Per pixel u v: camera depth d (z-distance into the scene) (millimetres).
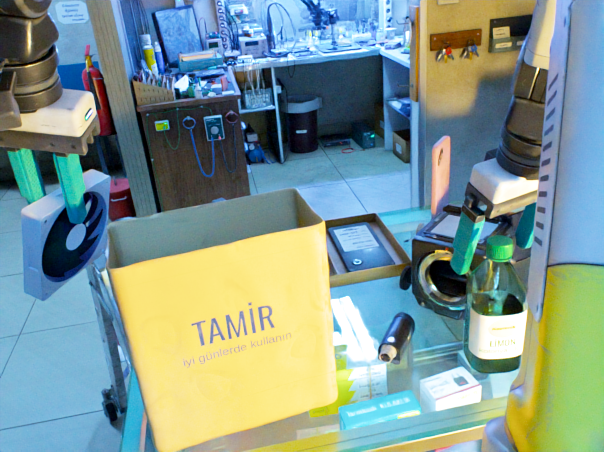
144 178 3197
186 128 3118
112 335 1706
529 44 489
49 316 2625
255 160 4261
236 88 3232
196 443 616
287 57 4046
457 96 2211
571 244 217
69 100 545
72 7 4029
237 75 4447
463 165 2343
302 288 580
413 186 2416
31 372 2266
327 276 589
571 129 218
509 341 655
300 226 664
